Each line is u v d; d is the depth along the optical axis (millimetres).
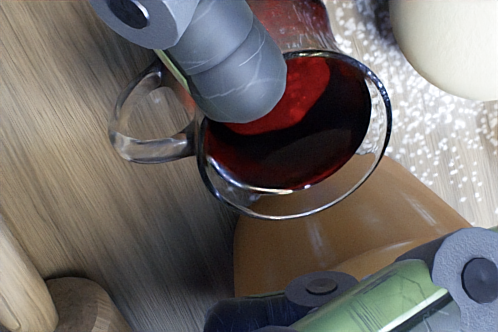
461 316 155
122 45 399
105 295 437
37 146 415
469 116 465
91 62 400
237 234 455
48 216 436
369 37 427
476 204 498
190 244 466
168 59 165
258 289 404
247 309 197
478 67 393
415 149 468
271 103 170
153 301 479
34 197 429
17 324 412
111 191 438
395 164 452
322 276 204
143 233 455
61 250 449
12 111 403
